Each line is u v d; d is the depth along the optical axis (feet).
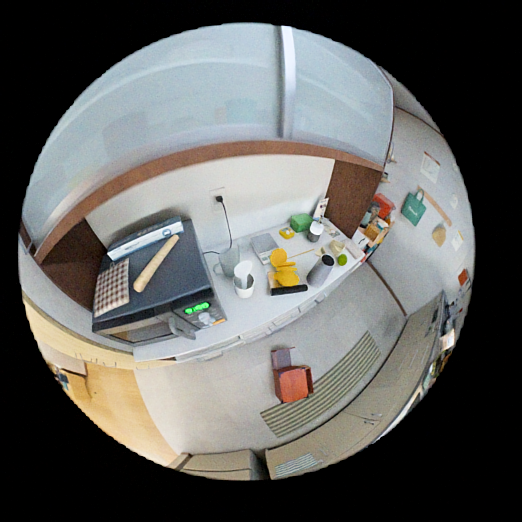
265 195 2.204
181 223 1.469
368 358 2.799
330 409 1.880
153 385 2.506
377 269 5.105
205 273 1.140
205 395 2.614
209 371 3.193
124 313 0.845
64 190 0.330
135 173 0.458
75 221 0.360
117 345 1.002
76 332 0.448
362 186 1.853
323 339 3.716
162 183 1.380
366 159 1.001
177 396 2.430
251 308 1.777
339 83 0.572
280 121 0.607
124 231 1.494
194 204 1.797
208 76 0.403
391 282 4.311
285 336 3.940
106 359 1.050
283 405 2.352
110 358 1.047
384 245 4.462
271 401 2.504
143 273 1.012
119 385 1.968
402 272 3.634
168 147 0.508
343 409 1.676
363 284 4.919
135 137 0.476
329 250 2.412
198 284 1.070
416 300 2.756
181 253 1.284
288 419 1.940
